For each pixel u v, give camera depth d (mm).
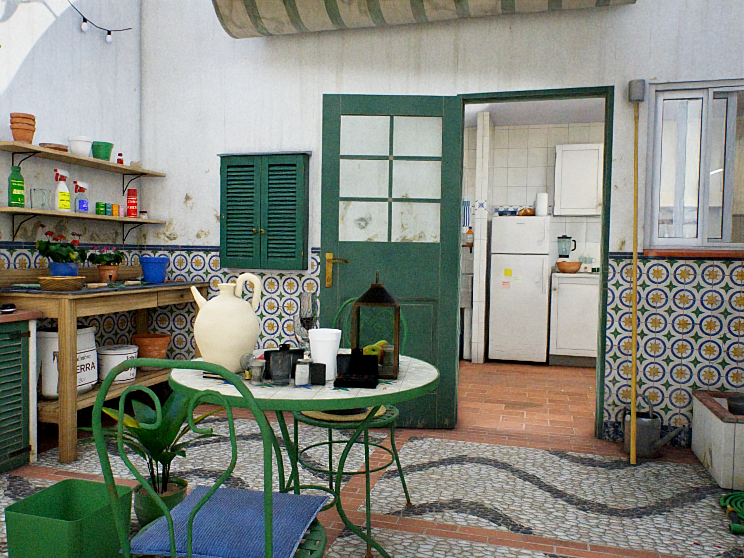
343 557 2128
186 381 1621
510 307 5923
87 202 3633
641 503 2638
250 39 4070
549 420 3943
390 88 3819
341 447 3325
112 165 3729
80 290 3134
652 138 3428
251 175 4014
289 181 3929
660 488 2813
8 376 2864
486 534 2321
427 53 3747
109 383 1091
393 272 3664
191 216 4240
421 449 3314
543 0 3163
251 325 1717
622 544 2259
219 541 1208
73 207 3726
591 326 5784
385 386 1601
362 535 1921
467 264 6652
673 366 3423
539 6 3218
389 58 3814
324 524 2383
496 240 5937
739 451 2799
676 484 2866
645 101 3419
